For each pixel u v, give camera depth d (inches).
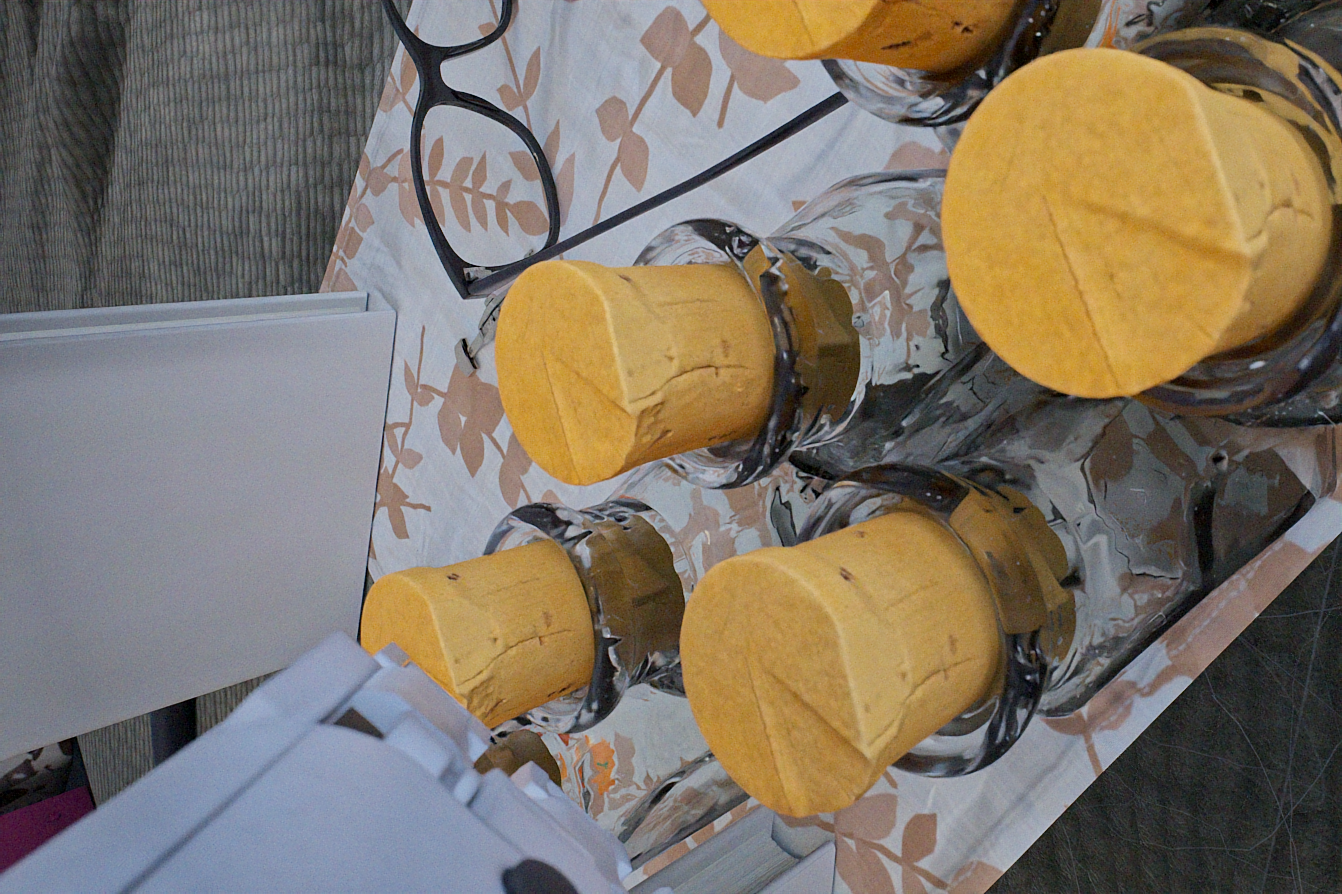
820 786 4.11
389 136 14.98
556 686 6.27
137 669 13.94
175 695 14.48
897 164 9.47
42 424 12.10
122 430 12.77
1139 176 3.06
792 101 10.22
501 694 5.91
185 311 13.68
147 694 14.16
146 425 12.96
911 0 3.91
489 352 13.72
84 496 12.70
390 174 15.03
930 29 4.15
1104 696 8.53
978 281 3.44
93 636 13.35
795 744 4.14
